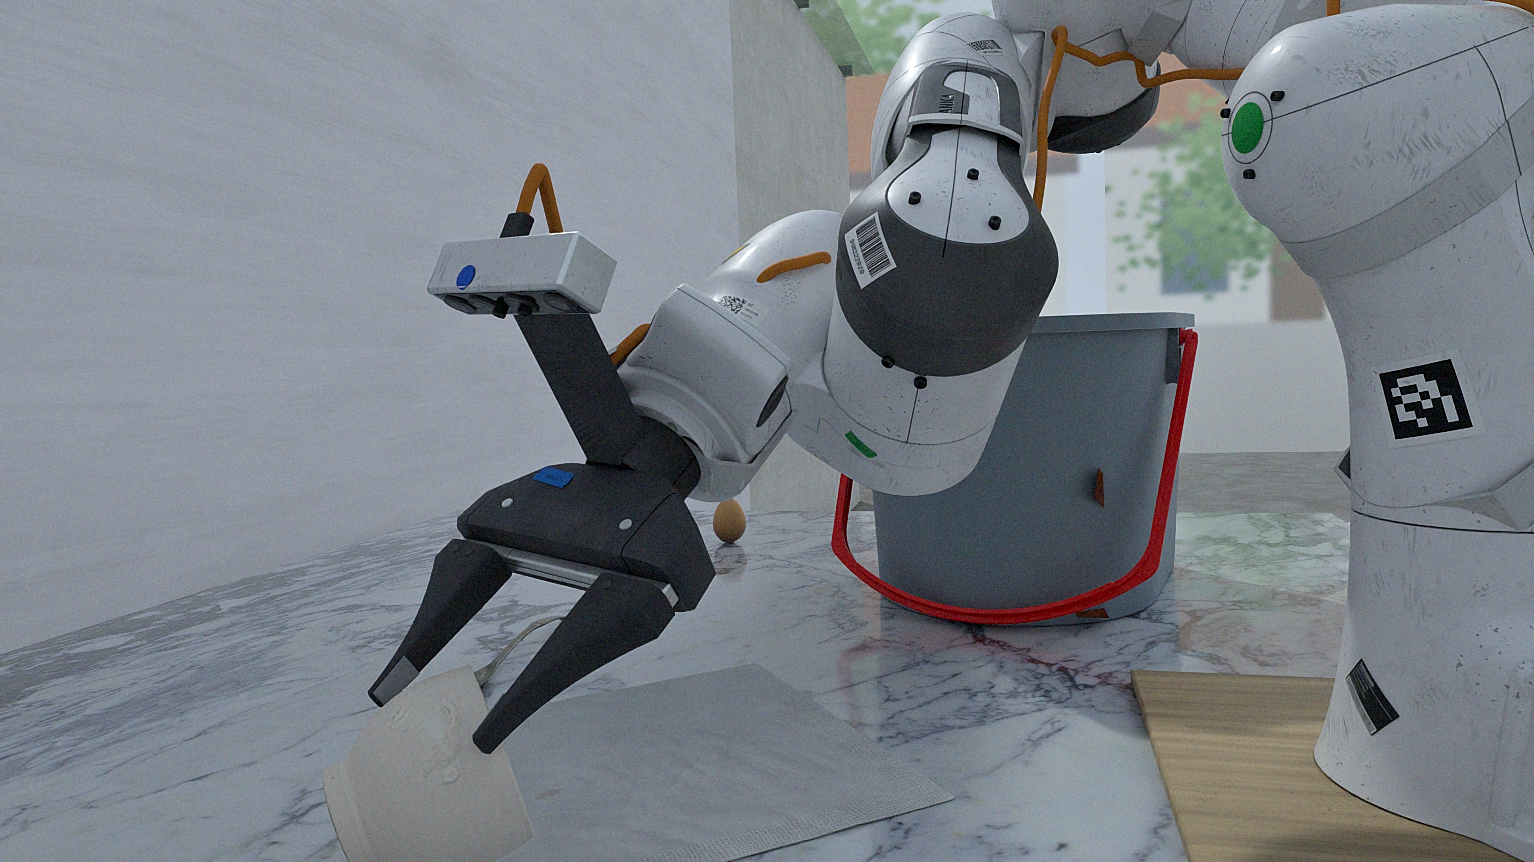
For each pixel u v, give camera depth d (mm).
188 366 1208
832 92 5606
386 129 1600
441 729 379
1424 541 471
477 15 1880
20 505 1002
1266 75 455
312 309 1423
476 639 865
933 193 431
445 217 1761
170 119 1189
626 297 2575
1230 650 755
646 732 637
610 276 397
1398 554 482
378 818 371
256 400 1315
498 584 461
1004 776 555
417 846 372
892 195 437
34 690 774
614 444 451
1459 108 421
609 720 660
